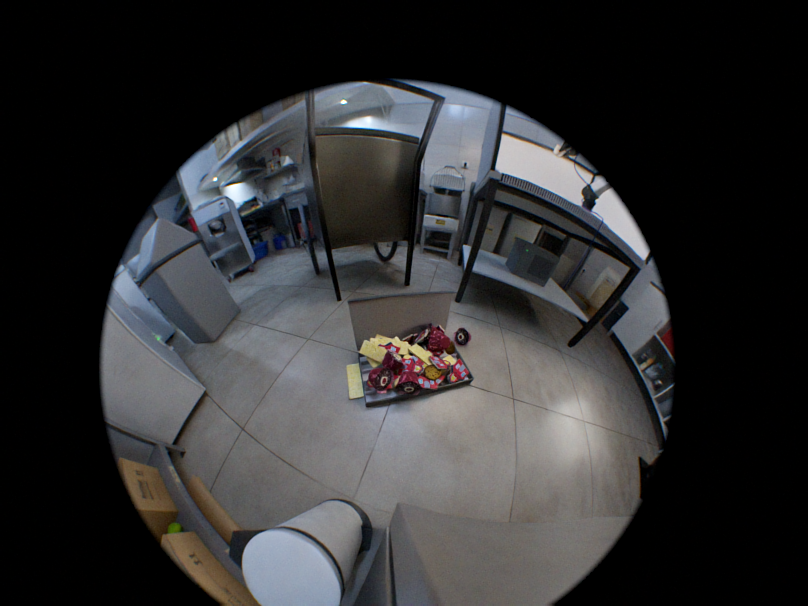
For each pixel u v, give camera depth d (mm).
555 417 488
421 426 500
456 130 636
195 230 1506
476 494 366
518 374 624
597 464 326
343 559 150
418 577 57
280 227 2261
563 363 673
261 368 631
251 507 312
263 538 124
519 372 631
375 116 640
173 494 173
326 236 613
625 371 646
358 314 572
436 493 378
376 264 1356
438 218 1239
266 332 782
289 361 656
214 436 427
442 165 1058
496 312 925
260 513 308
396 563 102
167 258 300
